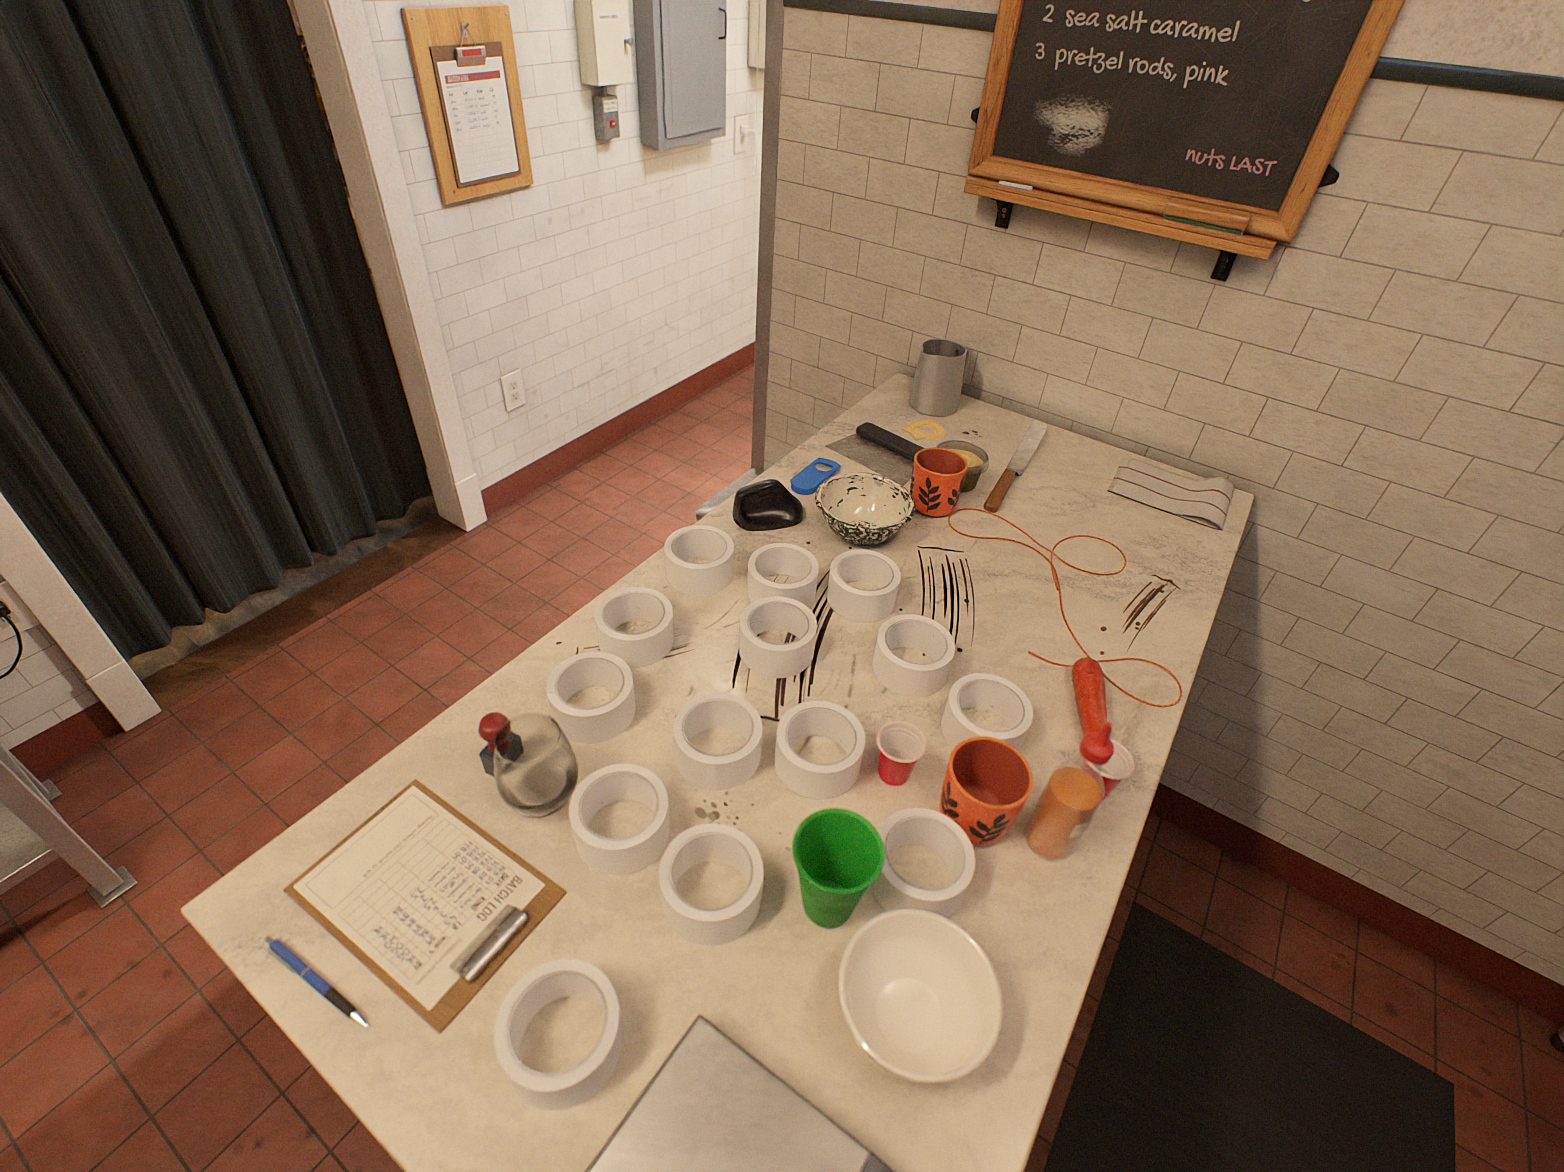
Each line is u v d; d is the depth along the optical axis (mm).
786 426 1958
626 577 1105
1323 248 1147
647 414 3226
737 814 823
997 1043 663
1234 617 1529
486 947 688
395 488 2574
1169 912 1720
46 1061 1393
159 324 1863
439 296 2204
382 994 667
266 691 2065
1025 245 1394
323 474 2359
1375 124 1046
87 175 1661
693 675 970
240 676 2100
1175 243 1255
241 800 1813
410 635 2251
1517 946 1540
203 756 1900
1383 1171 1362
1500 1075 1497
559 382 2734
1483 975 1617
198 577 2162
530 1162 583
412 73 1895
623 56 2305
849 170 1512
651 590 1012
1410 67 996
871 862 701
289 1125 1338
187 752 1906
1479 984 1630
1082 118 1233
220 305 1938
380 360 2390
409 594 2383
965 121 1343
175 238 1847
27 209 1588
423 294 2145
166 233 1790
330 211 2098
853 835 719
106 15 1559
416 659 2181
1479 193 1022
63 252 1662
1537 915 1483
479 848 772
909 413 1524
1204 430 1380
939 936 690
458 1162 580
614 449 3083
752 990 687
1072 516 1282
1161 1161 1358
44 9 1497
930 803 845
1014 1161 598
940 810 820
